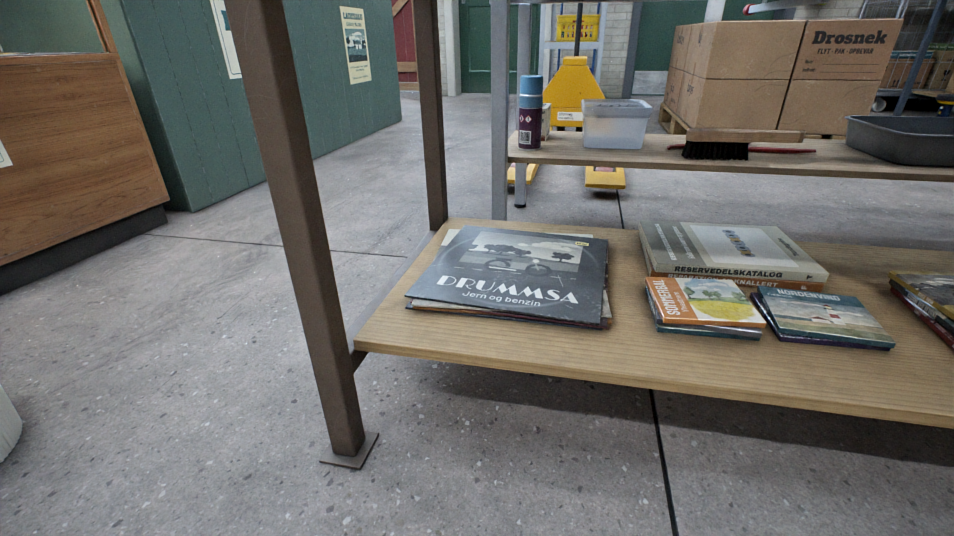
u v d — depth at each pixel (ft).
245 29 1.398
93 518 2.027
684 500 2.084
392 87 10.945
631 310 2.342
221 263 4.324
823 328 2.075
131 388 2.782
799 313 2.188
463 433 2.446
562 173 7.073
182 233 5.000
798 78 7.007
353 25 8.889
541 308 2.247
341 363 2.052
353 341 2.138
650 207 5.642
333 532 1.961
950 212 5.404
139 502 2.096
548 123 4.744
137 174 4.815
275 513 2.042
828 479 2.176
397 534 1.951
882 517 2.003
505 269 2.627
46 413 2.600
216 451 2.352
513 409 2.601
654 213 5.450
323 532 1.962
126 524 2.001
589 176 5.964
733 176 6.850
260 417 2.561
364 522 2.001
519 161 4.047
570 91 8.868
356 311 3.546
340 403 2.114
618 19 14.269
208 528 1.982
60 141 4.076
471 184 6.581
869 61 6.728
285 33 1.481
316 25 7.704
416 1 2.807
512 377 2.845
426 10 2.818
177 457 2.320
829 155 3.987
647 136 4.800
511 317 2.269
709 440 2.391
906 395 1.777
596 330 2.185
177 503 2.090
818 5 13.092
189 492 2.140
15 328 3.372
